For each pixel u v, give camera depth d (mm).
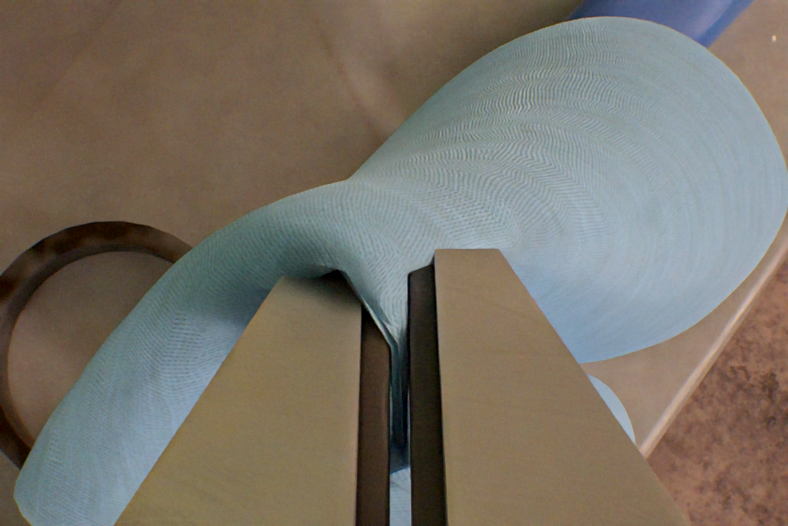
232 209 378
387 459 96
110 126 381
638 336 219
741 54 386
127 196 378
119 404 136
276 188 379
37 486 156
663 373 375
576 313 171
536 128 163
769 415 1193
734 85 234
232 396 98
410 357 105
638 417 373
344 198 114
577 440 93
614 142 172
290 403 97
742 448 1189
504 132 160
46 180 379
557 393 98
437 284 111
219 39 384
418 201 120
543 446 93
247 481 89
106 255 376
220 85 383
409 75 384
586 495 88
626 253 160
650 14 356
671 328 238
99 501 149
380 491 93
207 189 379
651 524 86
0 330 362
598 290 163
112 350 138
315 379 99
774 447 1190
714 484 1185
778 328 1202
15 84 382
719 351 377
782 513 1183
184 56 383
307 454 92
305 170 380
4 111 381
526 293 109
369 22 385
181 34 384
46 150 380
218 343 126
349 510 87
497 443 93
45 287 375
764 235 242
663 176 178
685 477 1186
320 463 91
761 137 233
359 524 91
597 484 89
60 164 379
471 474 90
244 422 95
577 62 206
